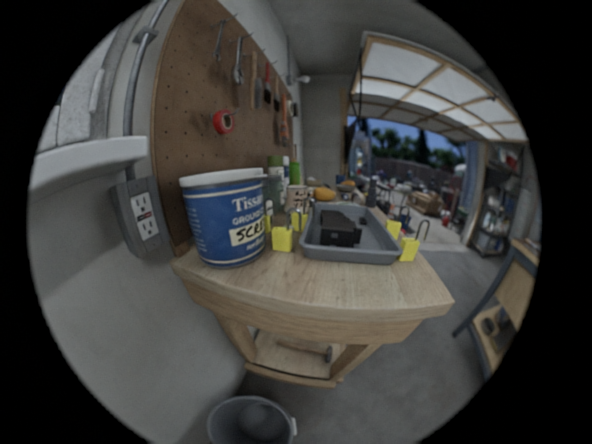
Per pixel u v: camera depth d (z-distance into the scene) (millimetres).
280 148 844
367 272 223
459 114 675
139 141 106
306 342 663
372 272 221
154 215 181
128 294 153
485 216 1116
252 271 242
